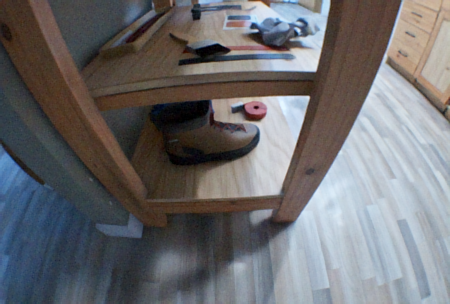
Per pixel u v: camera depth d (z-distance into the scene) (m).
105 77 0.322
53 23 0.194
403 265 0.486
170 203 0.536
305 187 0.476
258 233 0.645
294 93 0.312
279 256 0.586
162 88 0.304
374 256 0.533
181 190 0.539
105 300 0.506
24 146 0.293
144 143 0.671
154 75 0.300
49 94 0.252
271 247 0.609
